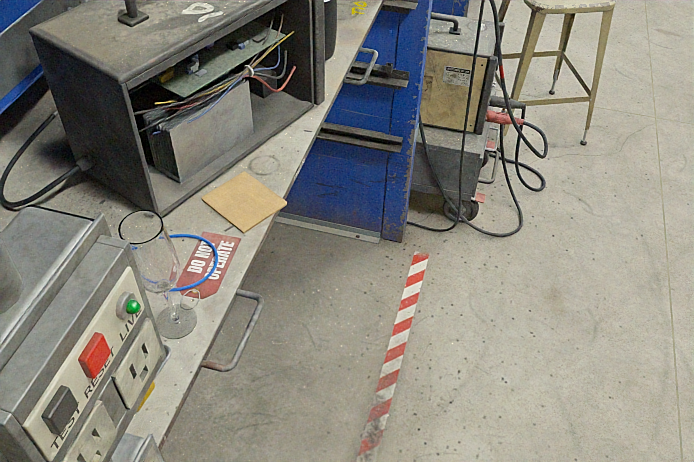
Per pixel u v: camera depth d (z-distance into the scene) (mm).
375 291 2146
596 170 2581
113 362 305
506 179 2397
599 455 1768
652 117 2830
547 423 1832
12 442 245
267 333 2025
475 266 2227
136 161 986
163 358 360
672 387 1916
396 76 1818
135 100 1145
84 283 279
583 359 1979
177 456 1748
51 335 260
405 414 1845
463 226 2356
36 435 253
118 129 961
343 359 1966
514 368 1953
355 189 2173
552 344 2014
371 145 1983
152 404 853
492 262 2241
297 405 1858
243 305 2097
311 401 1868
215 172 1131
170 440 1778
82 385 279
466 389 1902
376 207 2205
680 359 1983
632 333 2047
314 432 1803
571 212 2415
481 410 1857
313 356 1971
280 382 1908
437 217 2385
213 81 1135
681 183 2537
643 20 3419
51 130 1241
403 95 1859
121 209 1099
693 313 2104
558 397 1889
